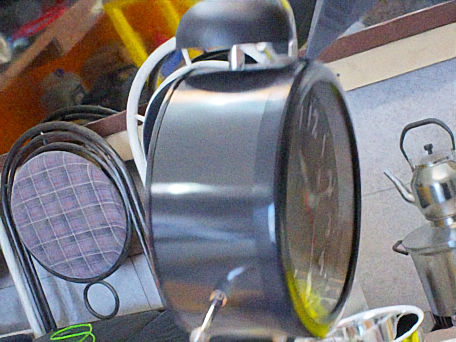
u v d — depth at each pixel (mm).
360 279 2268
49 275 2654
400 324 603
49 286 2664
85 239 2349
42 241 2408
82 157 2317
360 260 2255
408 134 2128
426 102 2092
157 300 2523
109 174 2309
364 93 2146
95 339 2205
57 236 2382
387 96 2126
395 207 2186
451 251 1858
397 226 2195
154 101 2175
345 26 363
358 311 2043
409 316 594
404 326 601
